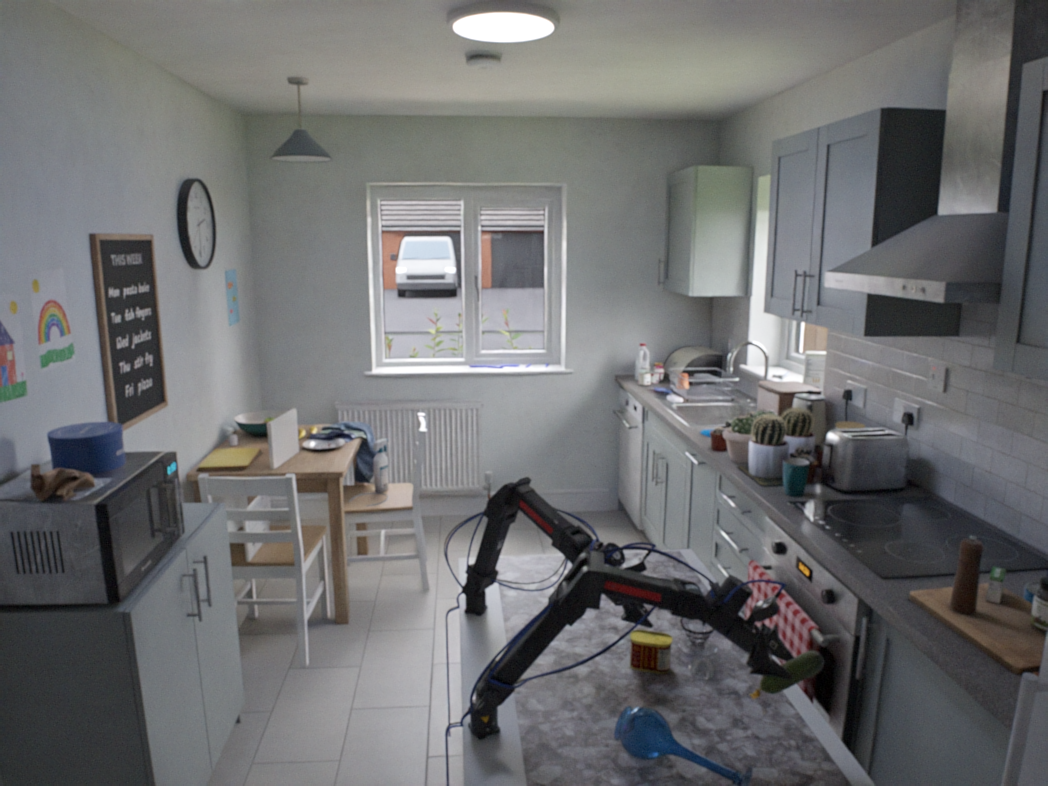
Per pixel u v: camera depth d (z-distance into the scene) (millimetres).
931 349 2530
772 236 3040
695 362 4423
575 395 4830
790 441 2800
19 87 2048
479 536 4551
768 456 2662
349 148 4416
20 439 2056
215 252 3811
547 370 4750
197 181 3419
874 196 2273
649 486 4177
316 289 4563
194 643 2243
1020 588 1807
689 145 4575
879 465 2502
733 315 4408
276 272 4523
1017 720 1124
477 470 4797
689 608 1540
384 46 2840
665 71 3261
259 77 3342
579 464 4925
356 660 3182
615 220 4630
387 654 3232
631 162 4567
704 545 3234
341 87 3593
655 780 1464
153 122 3012
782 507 2397
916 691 1695
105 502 1773
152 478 2036
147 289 2913
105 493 1832
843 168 2470
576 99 3927
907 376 2675
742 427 2848
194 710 2220
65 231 2315
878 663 1845
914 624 1645
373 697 2918
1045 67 1562
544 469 4912
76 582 1797
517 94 3796
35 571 1783
